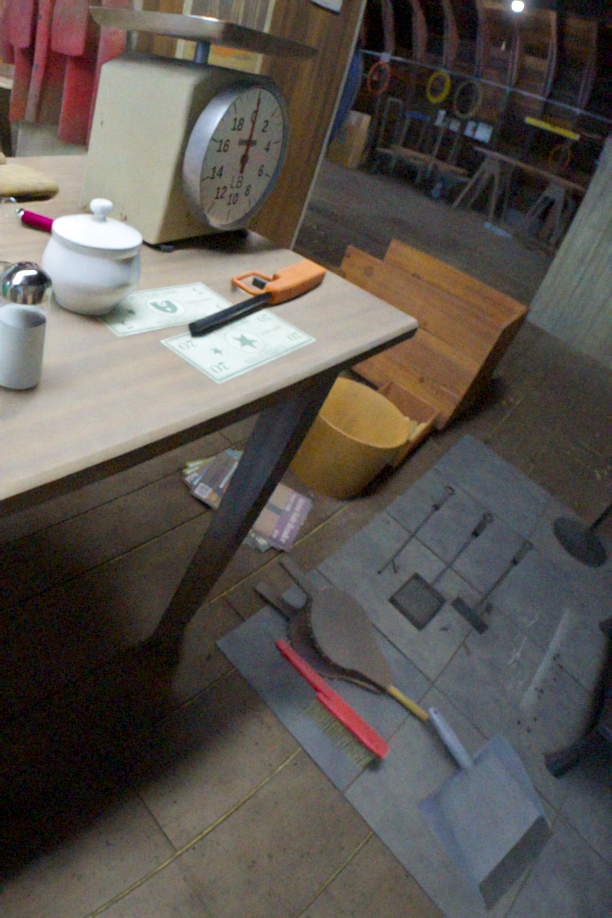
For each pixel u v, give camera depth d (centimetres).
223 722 82.4
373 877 58.4
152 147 56.2
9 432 32.8
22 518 119.8
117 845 65.8
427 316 150.4
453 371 145.4
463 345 141.1
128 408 35.7
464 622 96.5
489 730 75.4
